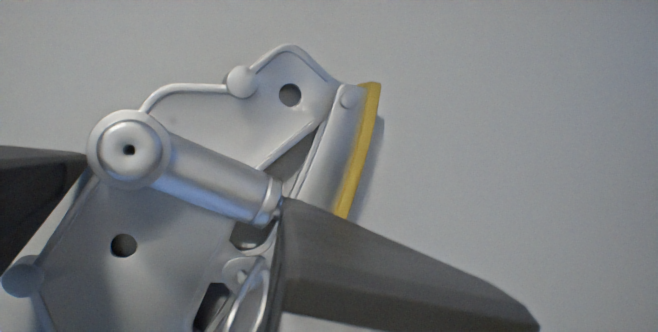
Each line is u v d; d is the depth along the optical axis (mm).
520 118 133
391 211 126
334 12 120
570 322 139
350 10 121
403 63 125
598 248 141
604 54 139
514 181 134
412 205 127
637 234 144
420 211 128
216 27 114
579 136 138
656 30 142
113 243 111
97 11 108
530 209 135
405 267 58
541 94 134
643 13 141
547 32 134
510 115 133
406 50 125
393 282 50
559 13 135
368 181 124
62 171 94
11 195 77
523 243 135
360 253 61
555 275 138
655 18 142
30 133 106
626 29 140
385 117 124
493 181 132
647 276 145
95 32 108
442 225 129
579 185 138
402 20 124
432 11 126
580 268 139
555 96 136
